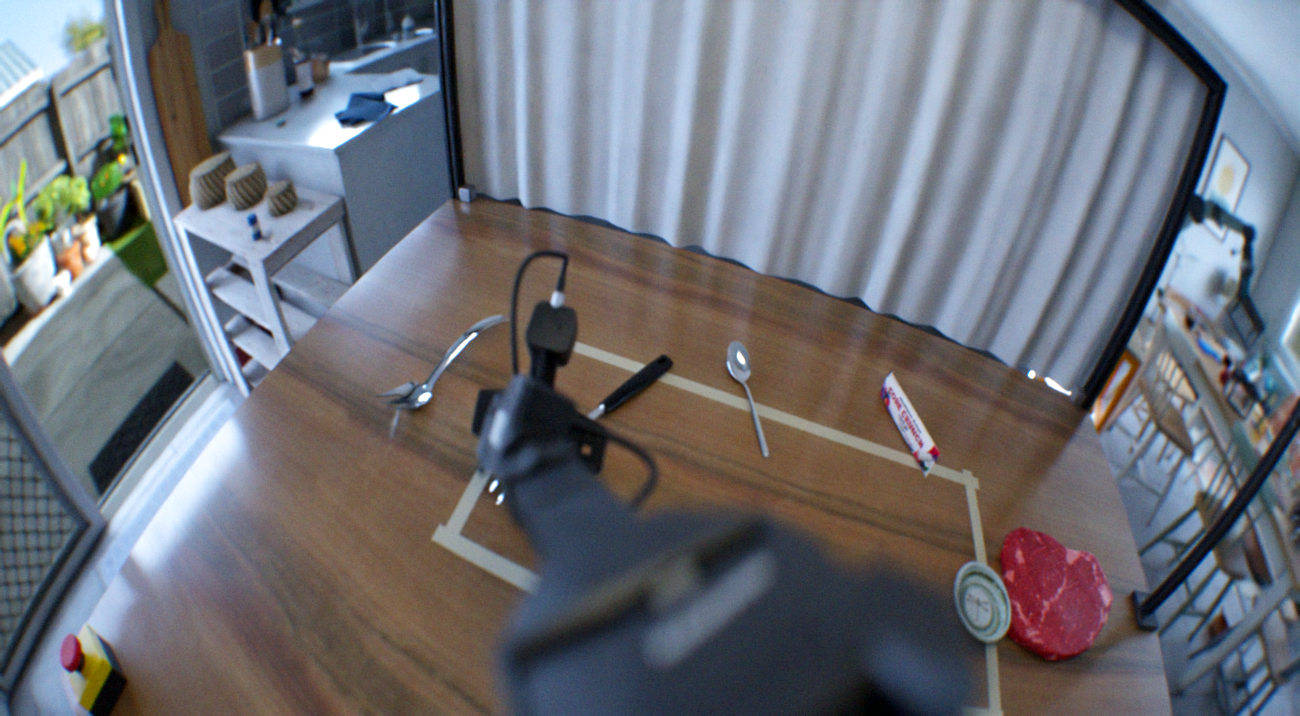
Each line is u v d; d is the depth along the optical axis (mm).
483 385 658
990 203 685
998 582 465
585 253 905
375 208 1310
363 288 788
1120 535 518
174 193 1154
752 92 749
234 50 1228
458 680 397
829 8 624
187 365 1664
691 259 921
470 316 756
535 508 215
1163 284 2445
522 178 986
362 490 521
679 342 753
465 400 636
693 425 642
